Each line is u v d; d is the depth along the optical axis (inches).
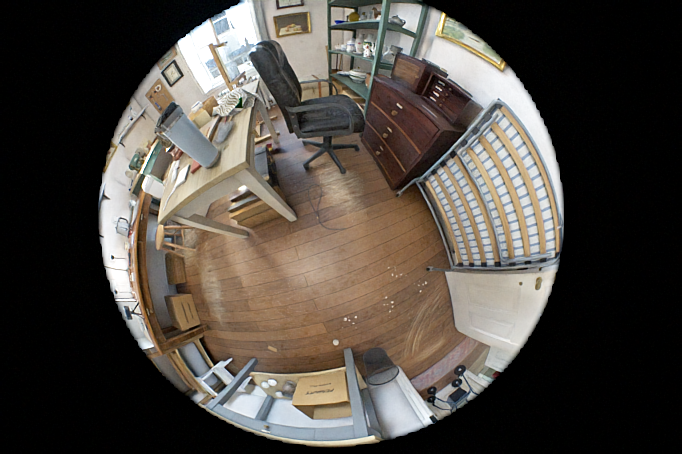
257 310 32.27
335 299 34.22
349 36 25.55
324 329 31.08
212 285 33.58
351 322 31.78
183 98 22.55
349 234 39.99
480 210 15.01
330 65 39.78
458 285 27.70
